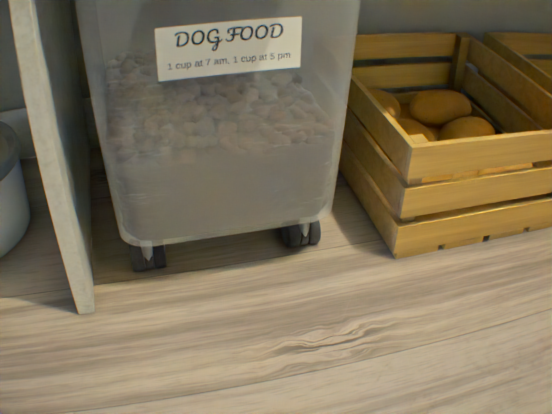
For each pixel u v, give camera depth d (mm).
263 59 519
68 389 550
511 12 977
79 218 634
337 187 840
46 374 562
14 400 532
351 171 813
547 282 682
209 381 568
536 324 626
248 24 495
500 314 640
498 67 857
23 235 741
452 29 971
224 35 496
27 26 434
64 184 543
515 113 836
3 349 584
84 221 683
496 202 757
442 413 535
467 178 673
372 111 709
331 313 645
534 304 652
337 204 807
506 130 942
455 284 682
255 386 564
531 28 1008
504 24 990
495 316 638
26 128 867
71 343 599
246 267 704
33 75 460
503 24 989
